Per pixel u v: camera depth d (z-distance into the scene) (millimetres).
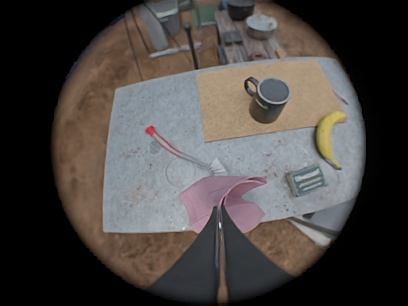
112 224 350
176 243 985
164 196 360
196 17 1772
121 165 400
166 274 51
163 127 422
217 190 195
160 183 371
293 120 380
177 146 398
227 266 56
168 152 396
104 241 1031
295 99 399
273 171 349
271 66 445
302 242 888
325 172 331
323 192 318
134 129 432
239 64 466
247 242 70
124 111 459
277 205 324
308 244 876
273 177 345
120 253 992
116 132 437
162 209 350
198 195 323
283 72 433
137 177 383
